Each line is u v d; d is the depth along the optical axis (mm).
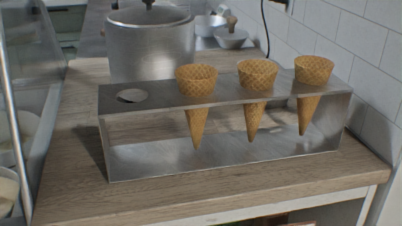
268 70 634
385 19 614
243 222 1042
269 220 916
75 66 1044
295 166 640
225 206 581
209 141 704
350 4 704
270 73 583
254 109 629
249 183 599
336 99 668
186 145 692
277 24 1045
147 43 750
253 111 633
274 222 922
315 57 660
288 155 666
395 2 586
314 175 619
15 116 513
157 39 750
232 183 599
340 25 745
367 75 680
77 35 2041
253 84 593
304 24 892
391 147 636
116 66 807
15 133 514
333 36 775
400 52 589
